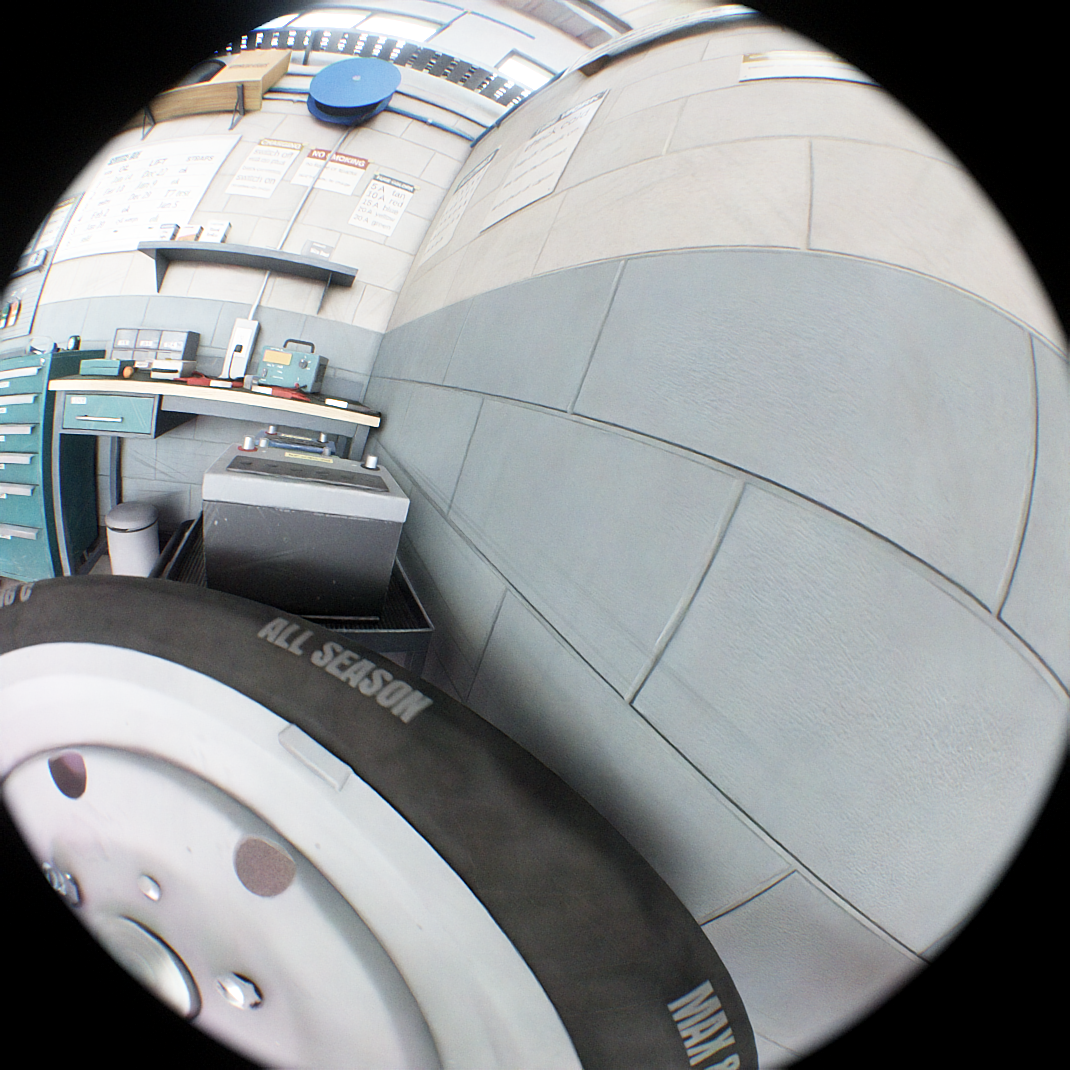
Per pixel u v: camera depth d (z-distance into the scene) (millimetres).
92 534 751
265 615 240
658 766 238
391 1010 56
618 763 269
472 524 496
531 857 145
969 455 82
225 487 298
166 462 990
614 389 310
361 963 79
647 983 72
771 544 195
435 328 747
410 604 556
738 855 165
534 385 409
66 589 112
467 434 536
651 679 257
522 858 144
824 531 166
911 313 96
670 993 63
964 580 87
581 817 183
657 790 234
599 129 325
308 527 376
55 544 459
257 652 202
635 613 277
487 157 760
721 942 137
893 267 94
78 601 118
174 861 76
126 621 147
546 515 374
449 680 520
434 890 122
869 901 65
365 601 462
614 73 273
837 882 96
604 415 319
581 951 94
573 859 147
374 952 92
